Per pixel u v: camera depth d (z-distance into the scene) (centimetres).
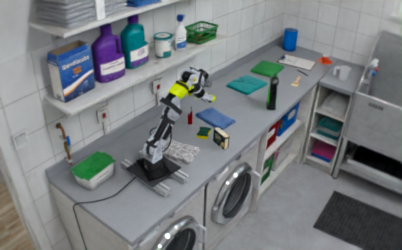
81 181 179.2
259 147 257.2
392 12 284.6
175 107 178.3
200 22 238.6
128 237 156.5
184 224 196.8
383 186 297.5
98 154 189.7
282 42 364.6
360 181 323.1
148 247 182.4
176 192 181.8
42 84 165.1
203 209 219.4
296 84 284.1
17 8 139.7
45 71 163.9
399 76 303.2
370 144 285.3
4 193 295.5
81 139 198.8
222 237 264.0
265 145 253.0
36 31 152.2
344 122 296.7
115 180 187.6
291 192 311.1
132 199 176.5
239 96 266.1
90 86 172.1
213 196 222.9
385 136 273.7
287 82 287.9
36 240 195.0
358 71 313.0
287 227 277.6
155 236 184.2
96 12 142.8
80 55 160.2
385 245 258.2
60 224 206.9
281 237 269.2
